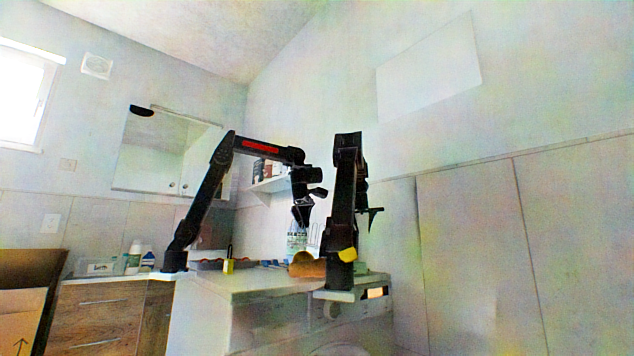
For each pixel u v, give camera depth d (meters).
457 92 0.886
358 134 0.758
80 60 1.797
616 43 0.605
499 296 0.692
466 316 0.745
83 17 1.833
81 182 1.684
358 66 1.320
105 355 1.315
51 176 1.599
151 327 1.455
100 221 1.705
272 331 0.564
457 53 0.910
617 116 0.583
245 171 2.282
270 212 1.779
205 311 0.651
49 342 1.202
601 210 0.575
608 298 0.545
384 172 1.074
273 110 2.039
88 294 1.315
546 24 0.719
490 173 0.760
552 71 0.690
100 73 1.820
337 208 0.603
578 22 0.665
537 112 0.701
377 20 1.267
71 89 1.737
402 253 0.939
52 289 1.374
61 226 1.583
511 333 0.660
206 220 2.137
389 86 1.132
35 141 1.648
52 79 1.739
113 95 1.884
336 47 1.504
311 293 0.679
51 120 1.646
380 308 0.840
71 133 1.696
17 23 1.627
